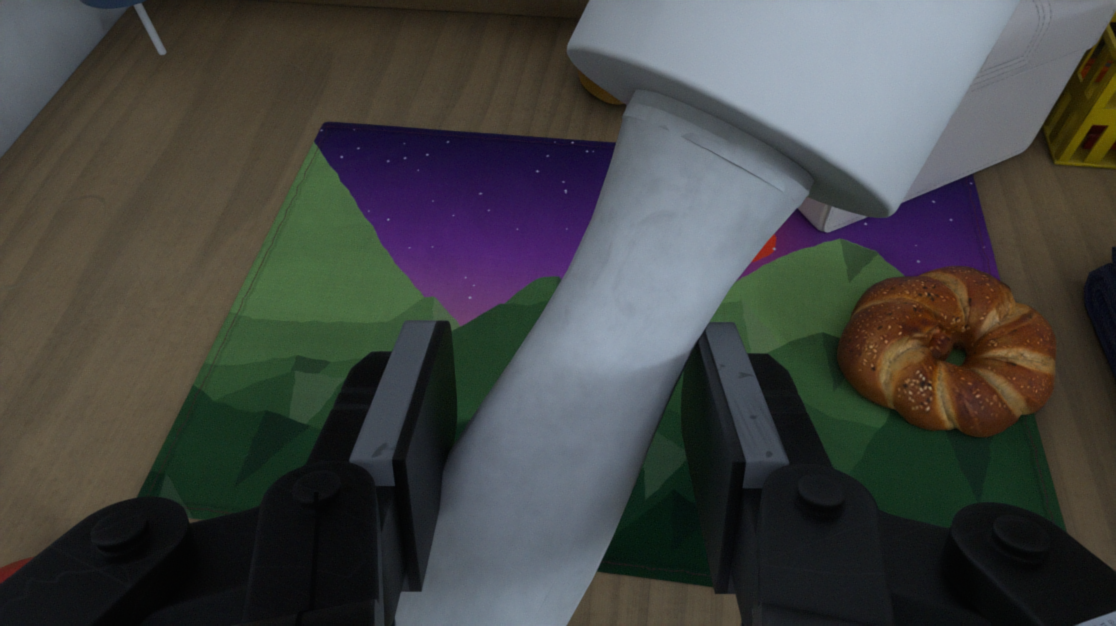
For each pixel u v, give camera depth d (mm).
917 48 86
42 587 72
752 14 85
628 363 108
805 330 459
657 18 89
